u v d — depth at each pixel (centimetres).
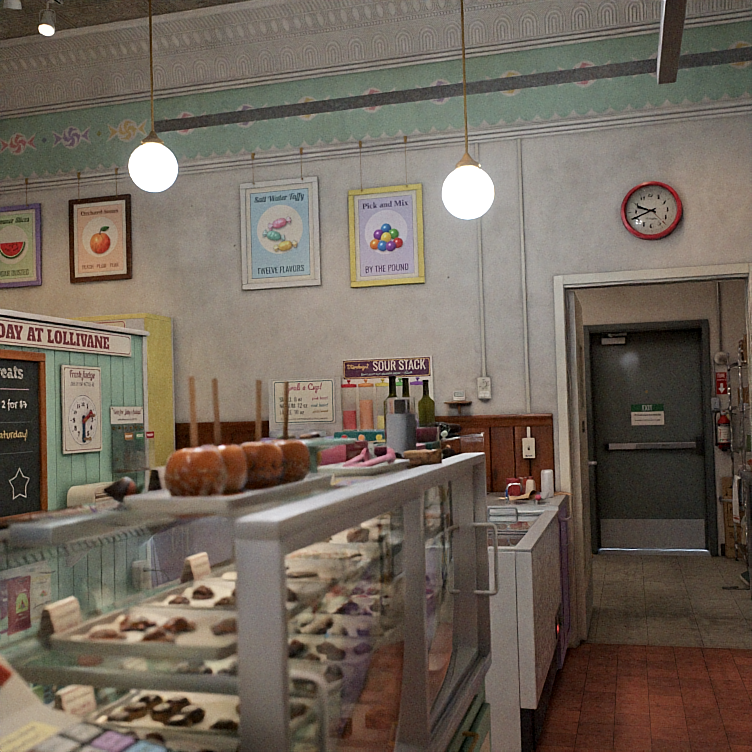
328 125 577.7
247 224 589.5
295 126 583.7
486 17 545.3
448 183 439.8
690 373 867.0
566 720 406.1
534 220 541.5
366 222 568.0
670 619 591.2
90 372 379.3
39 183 631.0
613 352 886.5
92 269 619.2
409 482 154.6
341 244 573.4
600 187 531.7
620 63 530.5
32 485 340.1
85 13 562.9
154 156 472.2
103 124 621.3
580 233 534.1
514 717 332.7
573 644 527.3
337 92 576.7
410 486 155.2
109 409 394.6
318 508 109.7
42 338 349.2
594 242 531.8
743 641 531.7
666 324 847.8
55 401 358.0
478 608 233.6
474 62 553.6
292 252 580.7
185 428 595.7
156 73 606.1
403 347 560.9
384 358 548.0
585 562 553.8
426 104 561.0
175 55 597.5
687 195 518.7
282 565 97.8
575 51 537.6
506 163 546.8
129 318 569.4
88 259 620.2
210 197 598.4
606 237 530.1
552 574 412.7
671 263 520.1
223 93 597.9
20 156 638.3
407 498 156.2
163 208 607.4
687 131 519.6
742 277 513.8
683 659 497.8
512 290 543.9
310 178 577.7
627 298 859.6
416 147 560.4
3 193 640.4
